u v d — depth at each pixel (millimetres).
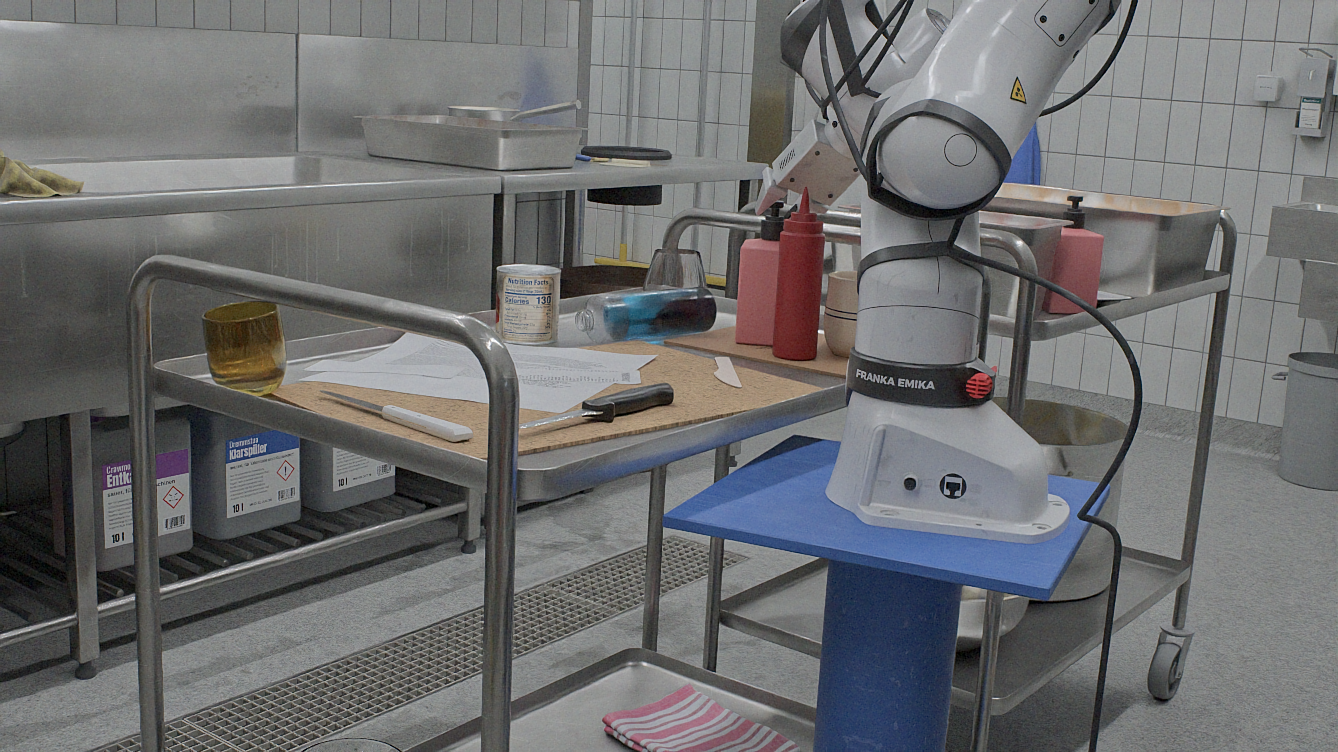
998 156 1164
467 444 1319
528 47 4342
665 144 6076
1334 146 4485
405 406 1445
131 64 3309
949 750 2577
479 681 2761
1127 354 1166
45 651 2779
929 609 1320
